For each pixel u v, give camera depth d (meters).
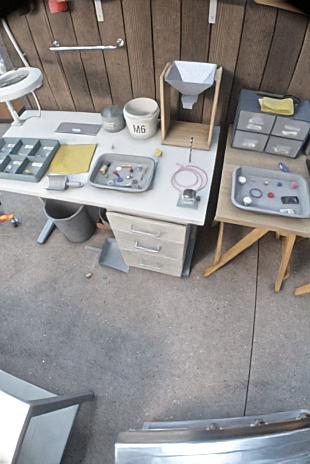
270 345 1.334
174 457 0.479
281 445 0.460
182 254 1.233
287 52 0.816
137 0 0.781
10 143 1.184
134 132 1.113
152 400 1.228
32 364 1.336
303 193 0.883
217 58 0.913
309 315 1.402
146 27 0.869
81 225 1.576
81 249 1.706
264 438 0.471
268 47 0.823
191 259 1.628
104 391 1.258
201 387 1.249
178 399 1.225
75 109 1.304
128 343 1.381
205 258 1.627
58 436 0.967
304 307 1.428
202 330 1.398
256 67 0.903
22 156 1.077
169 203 0.941
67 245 1.728
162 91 0.907
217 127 1.165
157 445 0.479
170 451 0.471
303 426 0.483
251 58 0.878
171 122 1.180
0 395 0.632
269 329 1.379
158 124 1.195
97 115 1.265
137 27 0.875
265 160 1.010
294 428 0.483
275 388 1.220
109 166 1.053
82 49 0.998
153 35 0.893
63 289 1.562
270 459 0.461
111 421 1.183
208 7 0.756
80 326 1.440
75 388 1.269
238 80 0.970
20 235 1.792
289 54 0.820
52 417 1.008
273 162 1.003
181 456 0.480
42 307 1.507
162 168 1.037
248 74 0.937
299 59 0.822
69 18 0.879
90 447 1.120
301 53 0.800
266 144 0.992
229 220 0.880
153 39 0.907
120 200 0.959
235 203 0.852
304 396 1.185
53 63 1.082
